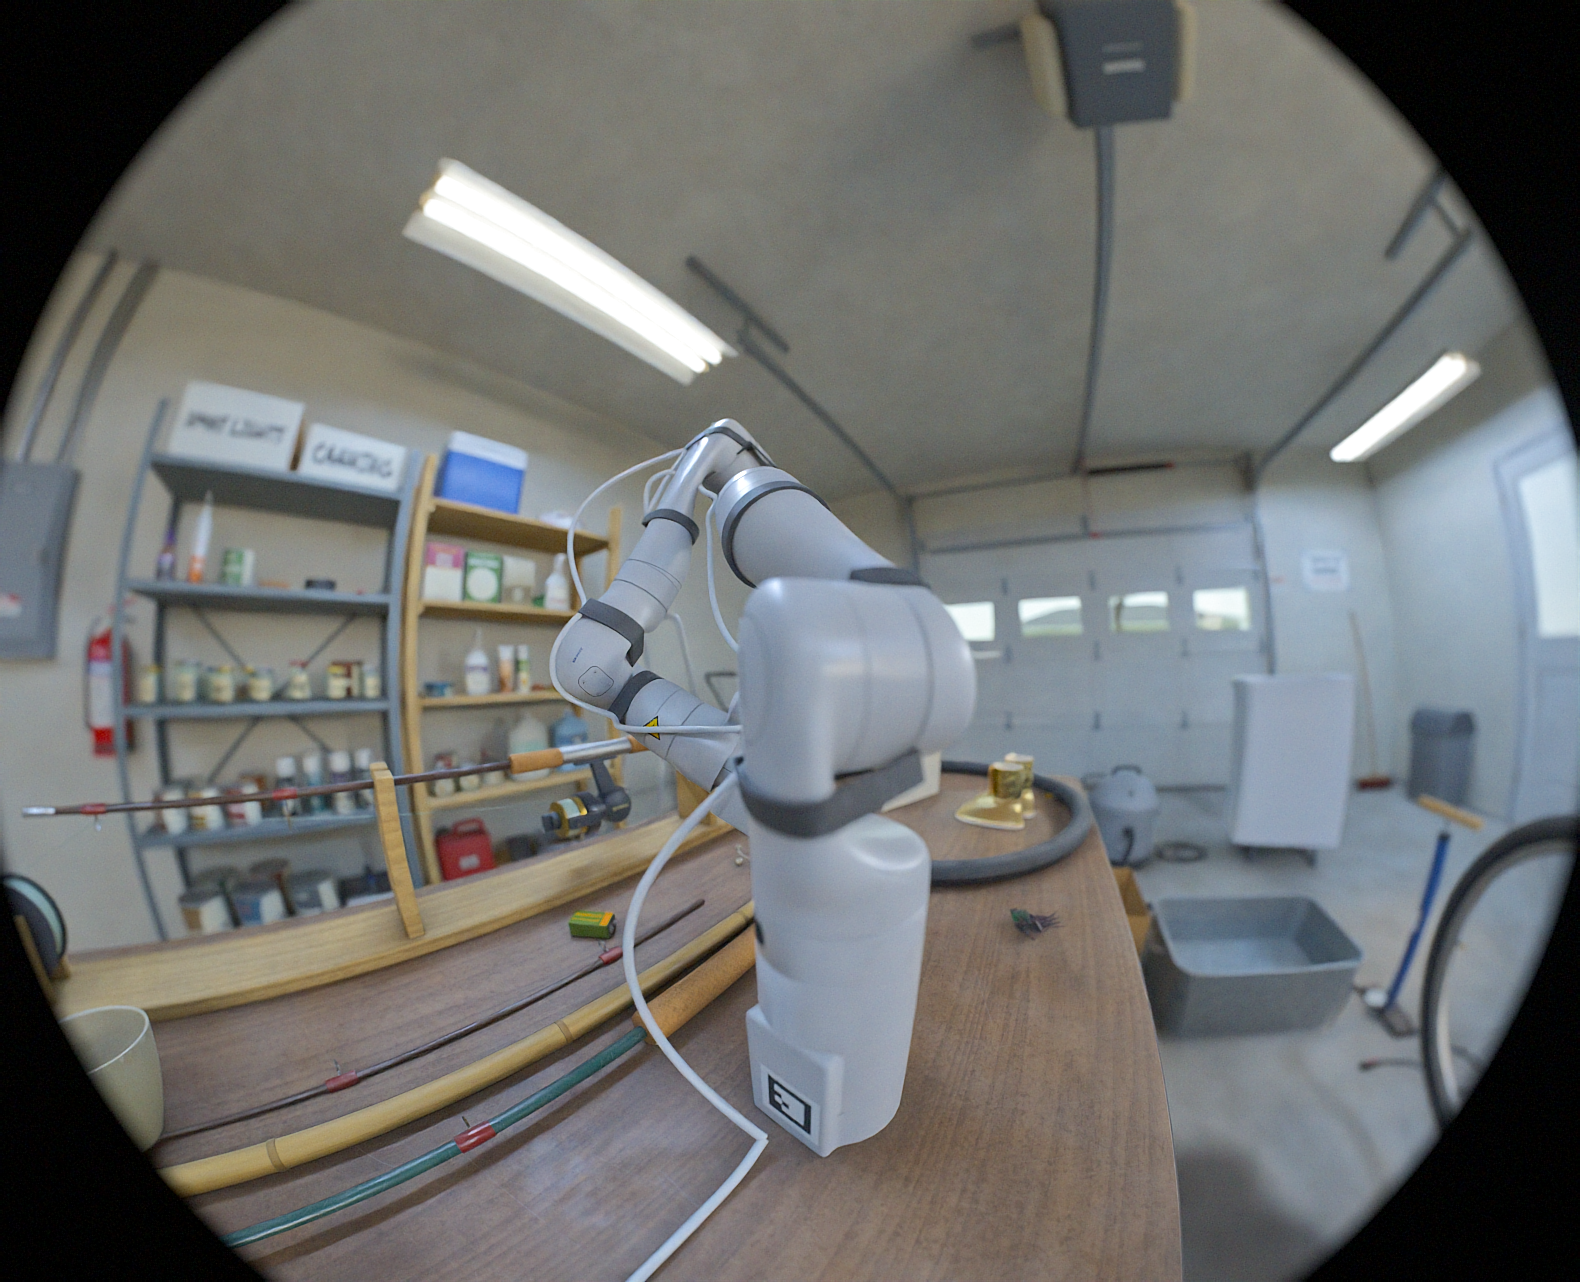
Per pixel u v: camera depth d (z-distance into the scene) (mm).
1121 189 659
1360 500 1357
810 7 316
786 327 1623
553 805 473
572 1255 64
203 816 493
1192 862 1330
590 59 391
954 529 3241
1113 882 390
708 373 1947
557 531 1668
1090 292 1159
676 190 881
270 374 743
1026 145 626
